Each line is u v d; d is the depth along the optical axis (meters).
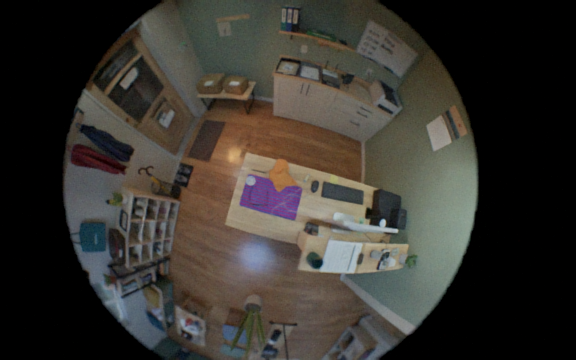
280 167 1.111
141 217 1.019
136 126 0.989
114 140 0.627
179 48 0.924
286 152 1.963
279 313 1.405
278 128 2.056
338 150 1.977
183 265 1.569
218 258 1.623
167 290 1.328
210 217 1.754
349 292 1.451
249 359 0.578
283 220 1.023
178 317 0.956
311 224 0.994
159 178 1.542
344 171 1.899
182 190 1.838
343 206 1.041
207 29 0.851
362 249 0.697
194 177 1.883
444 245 0.293
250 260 1.626
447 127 0.354
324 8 0.472
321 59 1.151
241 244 1.676
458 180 0.276
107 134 0.542
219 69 1.597
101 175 0.588
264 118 2.102
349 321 1.265
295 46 1.070
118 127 0.689
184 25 0.691
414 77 0.609
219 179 1.875
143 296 0.953
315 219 1.022
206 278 1.538
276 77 1.285
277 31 0.903
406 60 0.534
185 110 1.830
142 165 1.179
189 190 1.839
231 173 1.894
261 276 1.570
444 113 0.351
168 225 1.617
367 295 0.867
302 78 1.204
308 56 1.167
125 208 0.827
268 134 2.031
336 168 1.910
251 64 1.470
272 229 1.008
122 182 0.895
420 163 0.742
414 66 0.519
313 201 1.054
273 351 1.001
